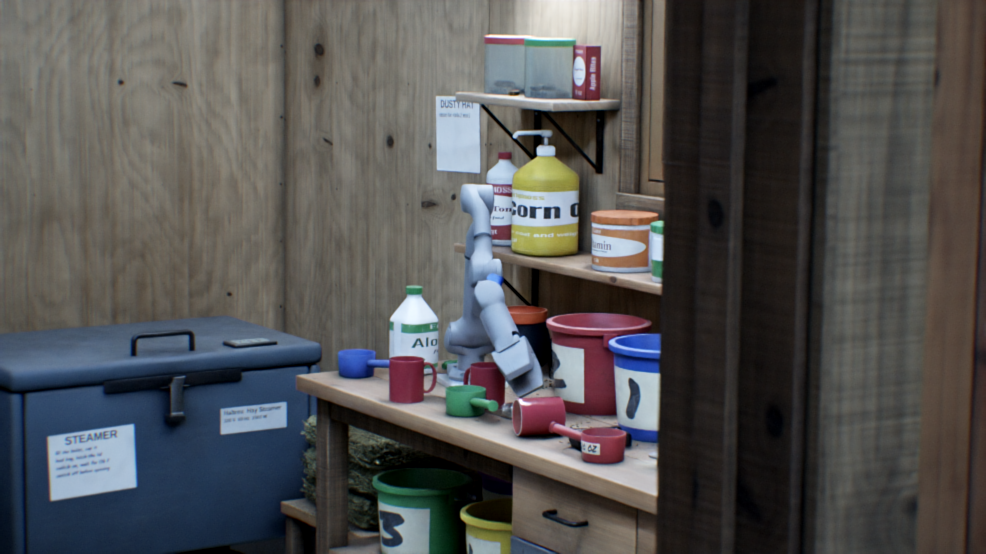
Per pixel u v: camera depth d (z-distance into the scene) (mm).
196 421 5942
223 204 6686
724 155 1467
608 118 5357
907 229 1452
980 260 1525
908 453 1478
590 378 4947
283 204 6798
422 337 5411
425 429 4915
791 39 1421
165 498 5919
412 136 6132
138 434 5853
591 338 4928
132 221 6529
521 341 4894
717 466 1495
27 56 6290
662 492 1567
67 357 5844
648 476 4372
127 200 6512
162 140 6550
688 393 1535
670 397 1552
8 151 6293
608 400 4958
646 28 5208
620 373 4710
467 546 5002
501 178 5531
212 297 6703
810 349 1438
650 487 4279
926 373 1505
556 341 4991
